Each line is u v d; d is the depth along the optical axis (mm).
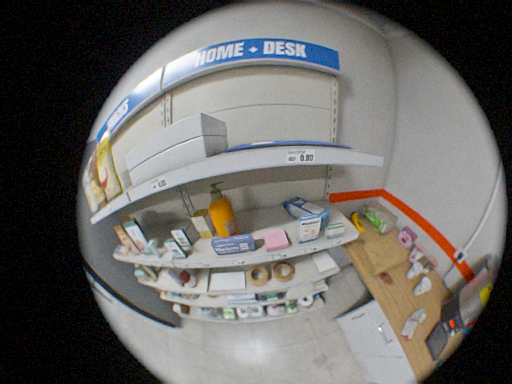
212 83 236
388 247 549
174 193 436
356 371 291
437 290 246
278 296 731
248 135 421
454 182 245
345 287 1174
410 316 228
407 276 408
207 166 195
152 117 185
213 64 157
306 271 645
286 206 580
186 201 473
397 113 491
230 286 528
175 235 332
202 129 163
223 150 306
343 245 680
